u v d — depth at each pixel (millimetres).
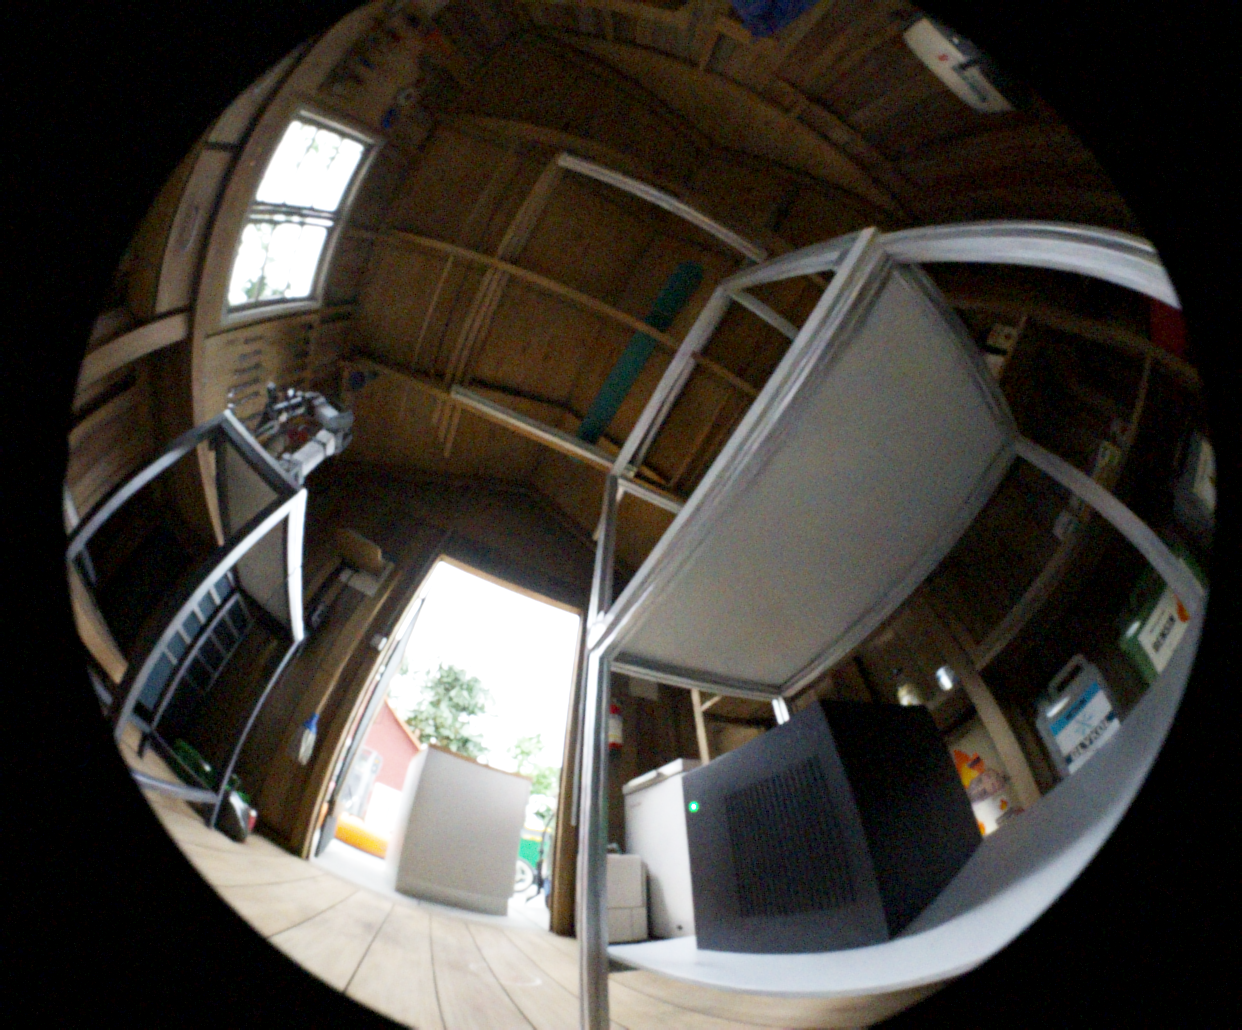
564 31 547
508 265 1487
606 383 2019
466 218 1491
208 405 615
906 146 657
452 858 882
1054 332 547
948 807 208
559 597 2315
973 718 513
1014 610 449
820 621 691
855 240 353
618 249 2117
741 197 1793
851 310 343
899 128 595
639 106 1290
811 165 1370
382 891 466
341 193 757
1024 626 382
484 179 1352
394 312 1660
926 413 444
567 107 1158
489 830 1132
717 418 2334
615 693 1929
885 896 102
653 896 730
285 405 709
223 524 451
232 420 360
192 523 507
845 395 435
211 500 491
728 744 1507
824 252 422
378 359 1736
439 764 1273
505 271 1595
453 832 1009
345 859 638
